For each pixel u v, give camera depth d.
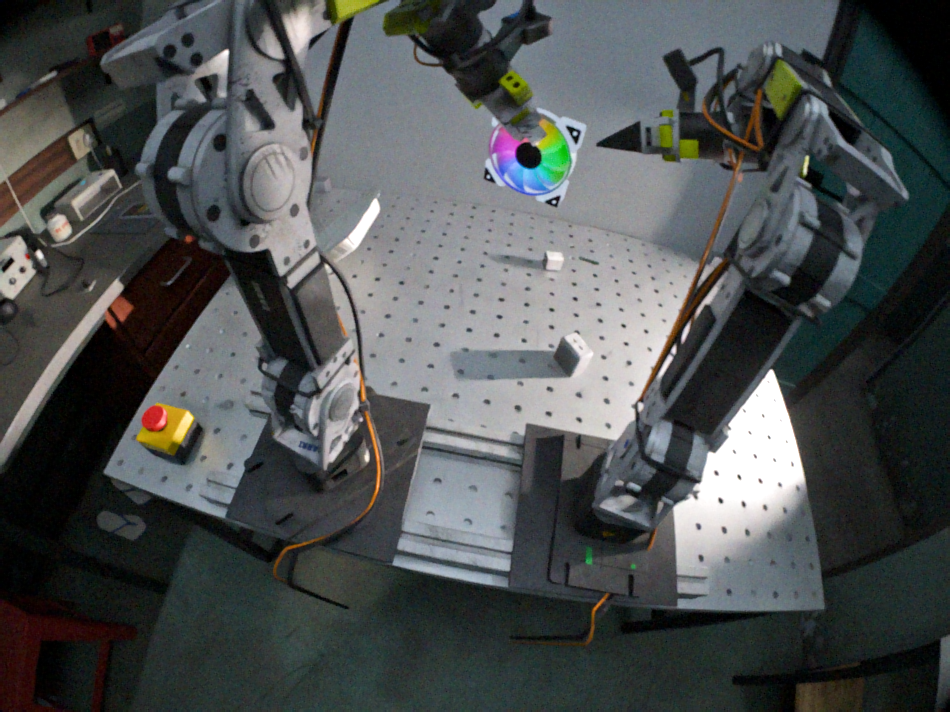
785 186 0.175
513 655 1.025
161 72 0.104
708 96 0.277
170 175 0.145
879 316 0.947
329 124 0.823
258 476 0.470
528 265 0.817
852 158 0.122
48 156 0.763
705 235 0.856
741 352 0.263
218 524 0.817
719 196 0.758
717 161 0.335
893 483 1.352
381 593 1.110
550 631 1.065
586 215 0.911
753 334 0.251
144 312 0.832
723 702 0.911
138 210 0.843
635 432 0.350
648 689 0.958
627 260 0.862
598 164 0.791
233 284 0.748
